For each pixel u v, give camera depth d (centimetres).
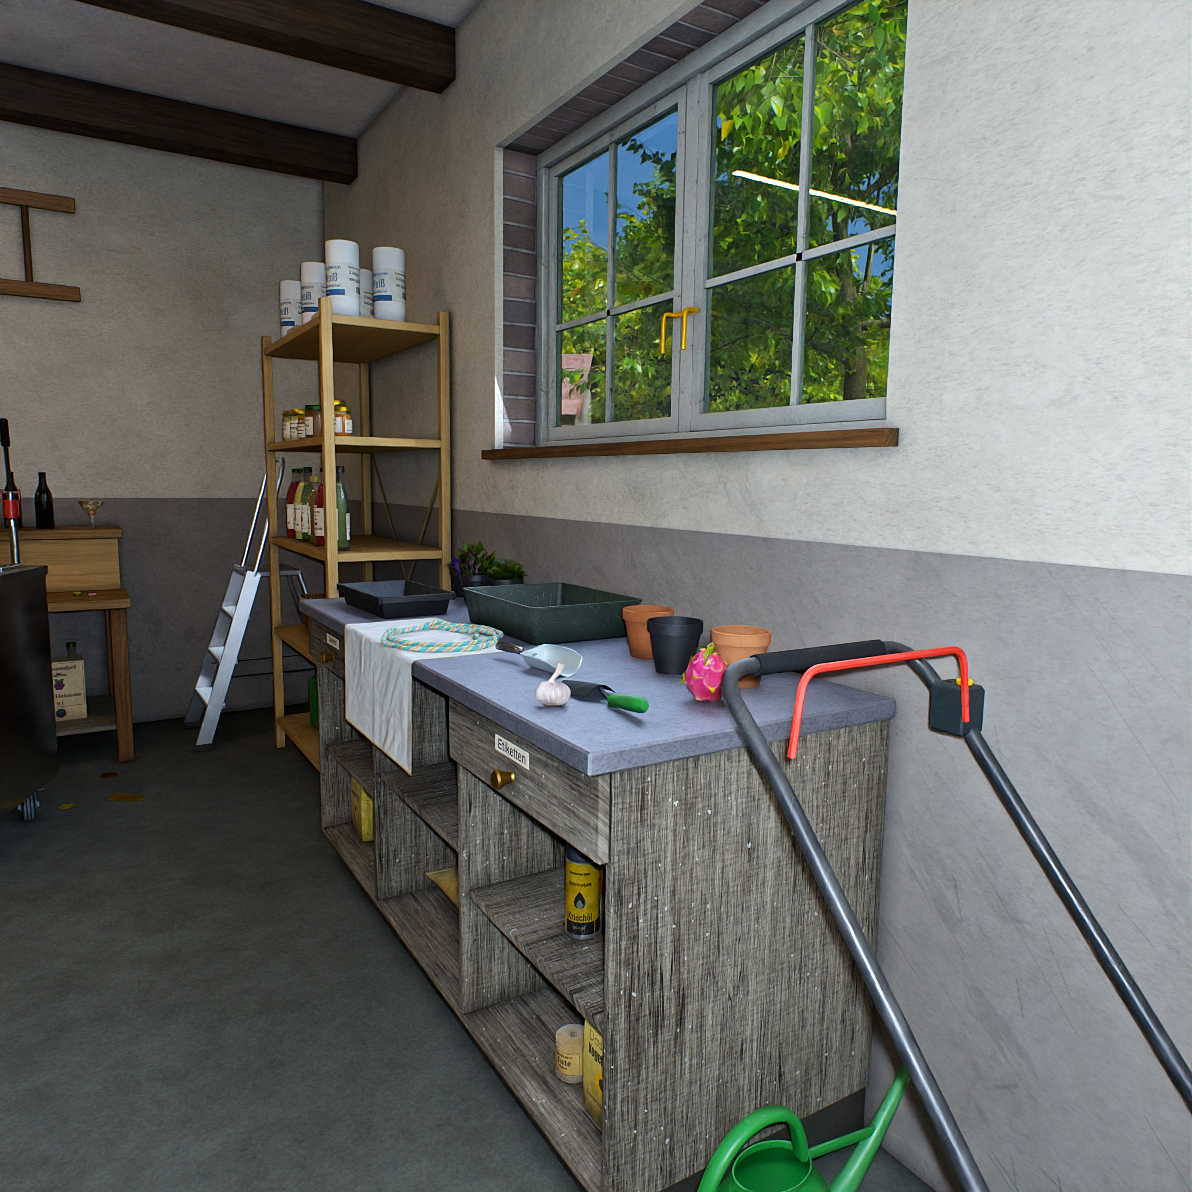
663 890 130.2
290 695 465.1
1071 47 120.0
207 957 220.2
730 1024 140.9
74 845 285.5
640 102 231.5
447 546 319.3
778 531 174.6
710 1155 142.0
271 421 373.2
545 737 129.9
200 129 358.2
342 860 274.8
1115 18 114.9
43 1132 161.0
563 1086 158.0
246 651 450.7
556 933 159.3
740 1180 136.1
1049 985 130.3
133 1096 170.6
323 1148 158.1
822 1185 130.3
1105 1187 124.8
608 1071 128.9
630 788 124.7
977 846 139.5
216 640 419.7
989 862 137.8
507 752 147.6
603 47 218.2
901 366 147.0
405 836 228.6
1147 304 113.5
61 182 386.5
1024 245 127.3
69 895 251.6
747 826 137.7
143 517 418.7
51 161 383.8
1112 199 116.5
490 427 287.7
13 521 351.4
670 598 206.8
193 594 434.3
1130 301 115.3
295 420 355.0
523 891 175.4
